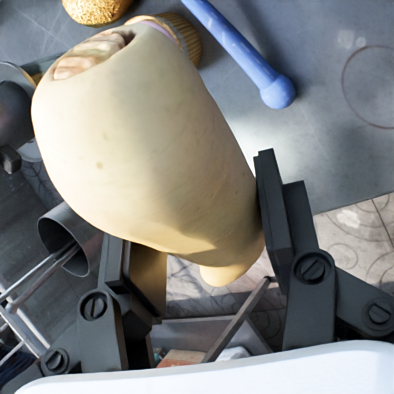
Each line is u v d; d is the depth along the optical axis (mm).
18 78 320
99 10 310
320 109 292
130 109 72
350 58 258
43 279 348
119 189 82
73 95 71
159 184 83
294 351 84
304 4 255
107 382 88
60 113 72
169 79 75
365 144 286
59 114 72
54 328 2259
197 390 81
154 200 87
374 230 1302
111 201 85
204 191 97
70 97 71
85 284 2463
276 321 1817
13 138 319
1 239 2195
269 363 81
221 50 310
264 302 1791
